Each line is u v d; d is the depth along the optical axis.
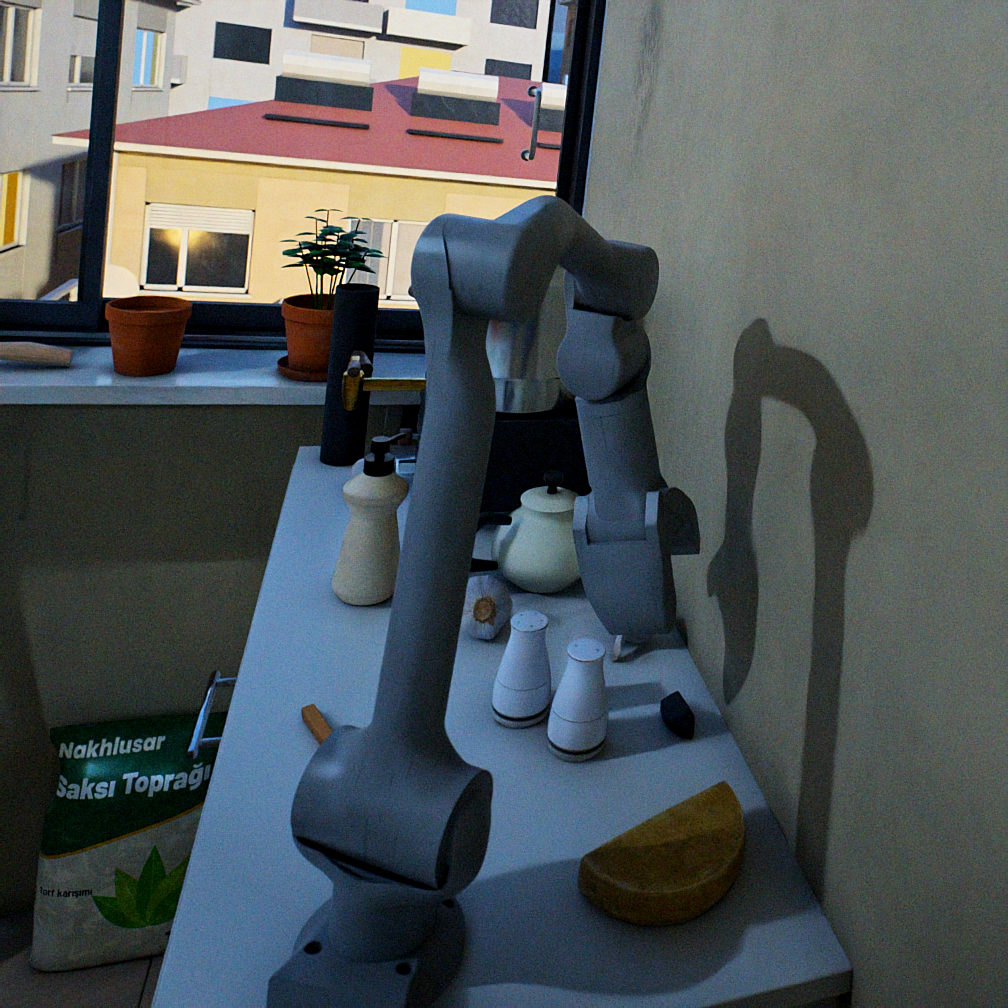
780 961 0.630
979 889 0.519
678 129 1.187
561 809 0.741
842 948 0.646
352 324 1.323
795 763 0.736
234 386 1.358
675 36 1.239
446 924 0.606
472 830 0.570
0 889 1.464
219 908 0.617
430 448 0.584
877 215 0.692
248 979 0.572
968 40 0.602
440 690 0.586
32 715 1.454
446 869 0.562
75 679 1.470
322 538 1.124
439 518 0.580
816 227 0.787
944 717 0.562
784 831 0.743
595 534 0.810
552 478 1.079
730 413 0.932
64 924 1.384
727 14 1.050
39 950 1.389
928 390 0.609
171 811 1.417
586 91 1.698
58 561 1.444
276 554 1.074
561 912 0.647
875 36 0.720
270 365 1.472
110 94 1.439
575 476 1.220
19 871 1.471
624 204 1.416
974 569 0.548
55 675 1.459
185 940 0.592
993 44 0.577
